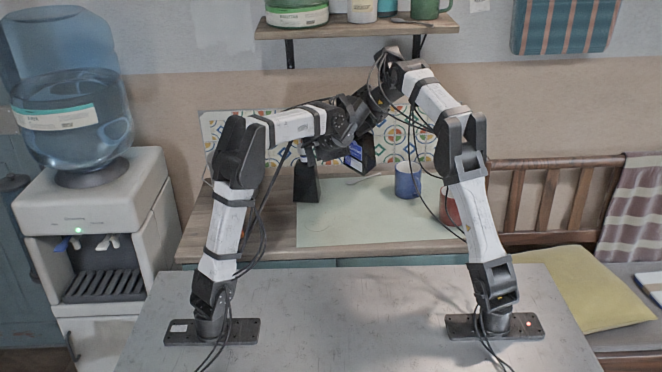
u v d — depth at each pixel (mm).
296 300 1197
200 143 1694
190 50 1539
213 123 1649
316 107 1117
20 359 2090
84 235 1509
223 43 1531
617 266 1784
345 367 1028
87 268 1571
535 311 1146
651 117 1688
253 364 1041
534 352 1047
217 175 1004
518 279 1239
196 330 1112
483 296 1037
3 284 1990
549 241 1794
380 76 1278
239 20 1499
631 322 1487
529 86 1624
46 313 2071
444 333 1098
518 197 1704
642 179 1663
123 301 1487
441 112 1044
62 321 1510
